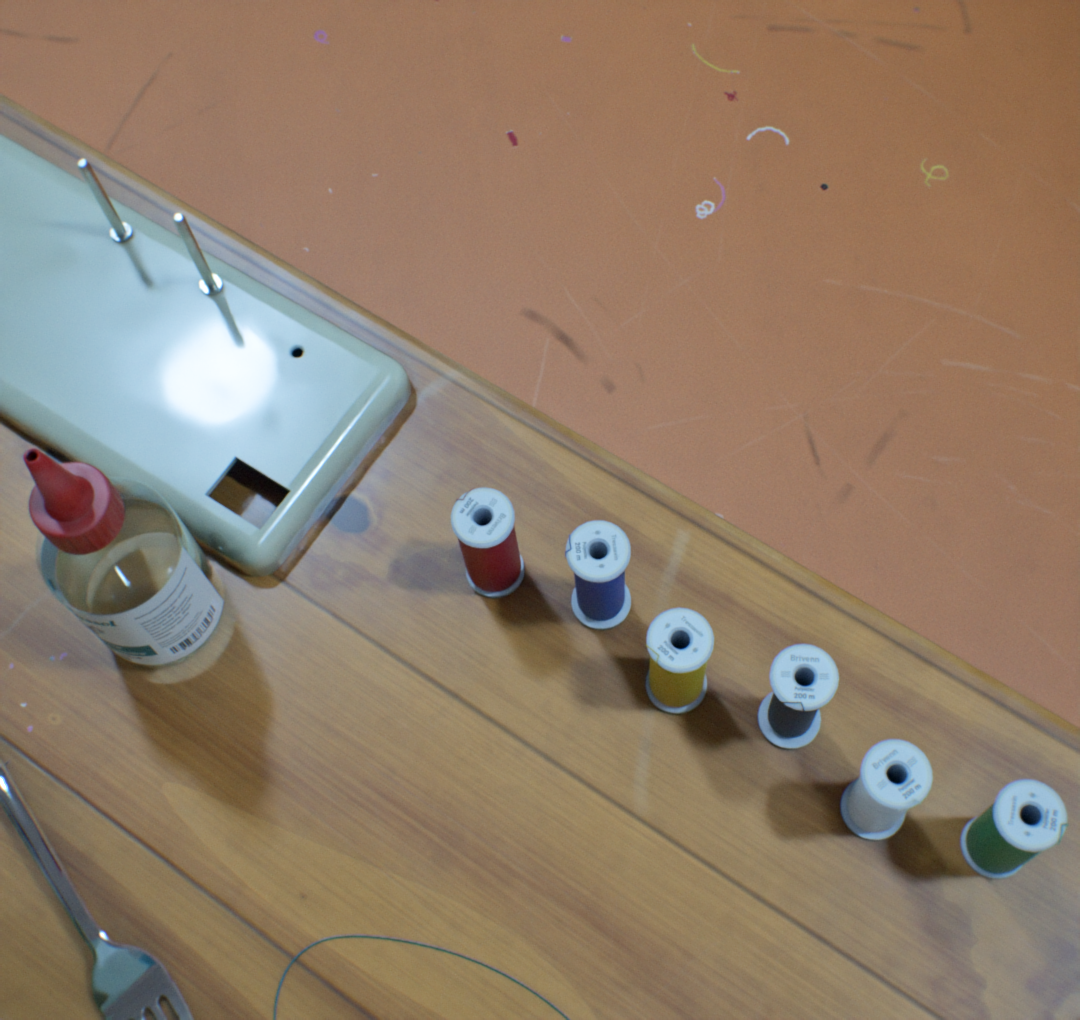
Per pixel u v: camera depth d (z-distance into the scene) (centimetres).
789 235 152.4
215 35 167.7
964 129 156.5
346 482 59.7
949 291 148.7
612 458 59.5
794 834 53.0
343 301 63.2
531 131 159.7
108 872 53.9
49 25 169.8
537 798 54.1
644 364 147.4
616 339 148.7
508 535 52.6
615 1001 51.1
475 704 55.6
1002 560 136.8
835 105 158.7
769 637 56.0
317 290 63.4
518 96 161.7
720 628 56.3
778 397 145.0
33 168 64.9
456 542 58.3
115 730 56.1
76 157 67.1
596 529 52.2
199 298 61.6
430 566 58.0
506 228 154.9
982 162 154.6
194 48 167.1
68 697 56.7
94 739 56.0
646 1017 50.8
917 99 158.4
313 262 154.6
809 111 158.6
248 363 60.2
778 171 155.7
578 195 156.0
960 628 134.5
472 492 53.1
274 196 158.3
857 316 148.1
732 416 144.5
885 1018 50.3
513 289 151.8
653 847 53.1
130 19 169.4
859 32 162.5
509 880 52.9
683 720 54.9
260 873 53.6
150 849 54.1
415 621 57.1
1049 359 144.9
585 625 56.5
